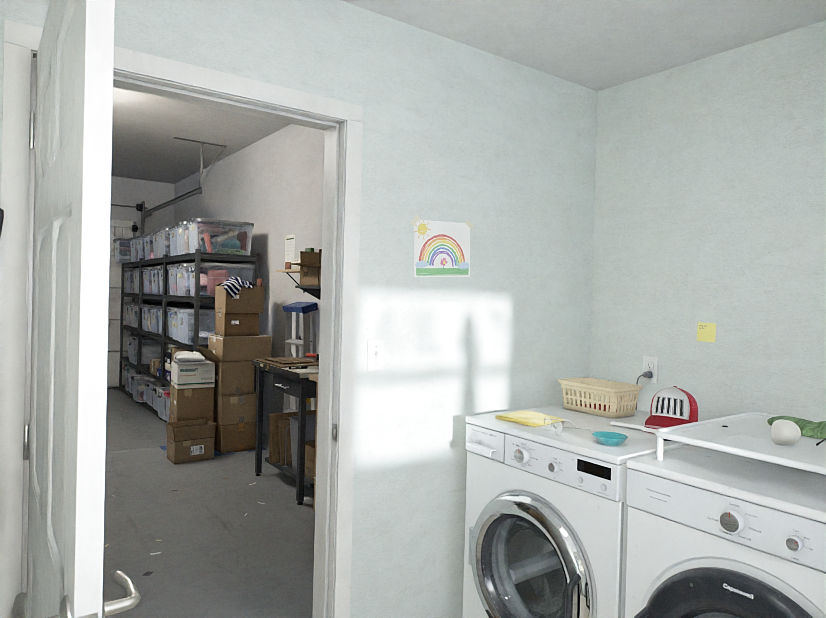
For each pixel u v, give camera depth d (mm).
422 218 2290
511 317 2583
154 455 5209
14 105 1513
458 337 2411
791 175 2191
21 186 1529
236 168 6945
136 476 4609
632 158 2726
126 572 3042
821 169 2113
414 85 2252
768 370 2244
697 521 1560
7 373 1519
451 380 2395
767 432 1790
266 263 6178
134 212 8818
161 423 6468
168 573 3043
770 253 2245
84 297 822
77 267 847
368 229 2150
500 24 2210
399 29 2206
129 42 1678
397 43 2203
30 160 1549
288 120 2087
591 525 1842
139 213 8858
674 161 2561
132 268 8781
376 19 2147
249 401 5460
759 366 2270
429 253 2313
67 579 885
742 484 1520
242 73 1868
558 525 1902
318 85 2021
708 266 2435
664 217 2595
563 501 1931
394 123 2204
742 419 1985
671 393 2209
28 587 1505
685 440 1653
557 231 2741
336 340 2108
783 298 2206
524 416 2269
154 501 4075
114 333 8658
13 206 1518
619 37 2291
